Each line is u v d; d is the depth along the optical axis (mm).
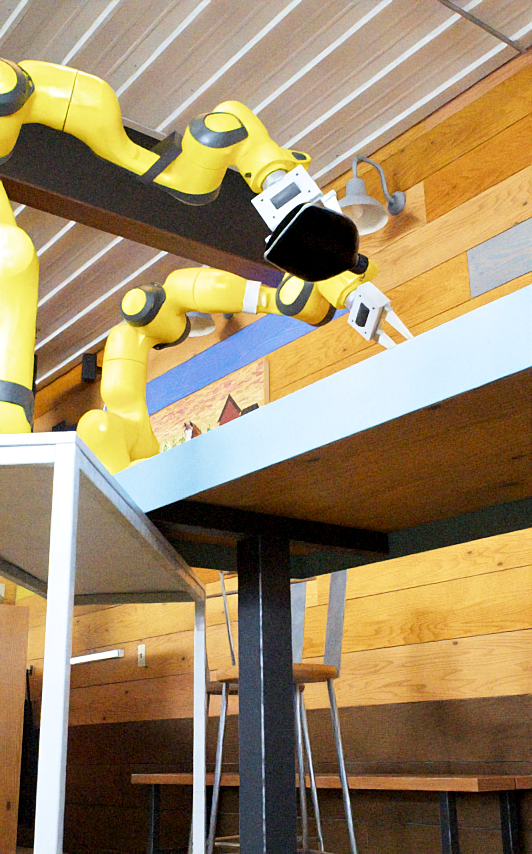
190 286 2361
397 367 1286
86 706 5792
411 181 4315
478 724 3488
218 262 4546
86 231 5054
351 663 4064
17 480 1437
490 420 1477
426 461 1682
